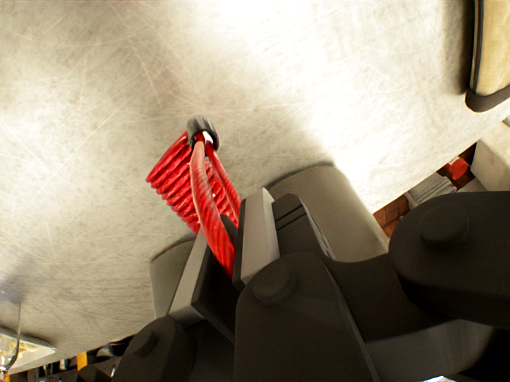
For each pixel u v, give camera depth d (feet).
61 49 0.450
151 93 0.604
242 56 0.600
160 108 0.640
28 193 0.676
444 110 0.926
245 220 0.187
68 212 0.782
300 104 0.747
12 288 0.986
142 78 0.569
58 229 0.819
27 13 0.359
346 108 0.799
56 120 0.562
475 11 0.558
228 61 0.601
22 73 0.445
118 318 1.470
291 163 0.912
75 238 0.876
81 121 0.591
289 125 0.793
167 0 0.457
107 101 0.580
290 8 0.534
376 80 0.745
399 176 1.174
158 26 0.493
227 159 0.824
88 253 0.956
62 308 1.230
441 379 13.626
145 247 1.024
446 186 6.423
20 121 0.521
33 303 1.127
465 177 7.722
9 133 0.528
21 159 0.592
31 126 0.543
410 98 0.833
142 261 1.088
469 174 7.673
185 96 0.637
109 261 1.028
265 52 0.607
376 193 1.218
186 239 1.057
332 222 0.790
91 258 0.983
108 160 0.699
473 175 7.566
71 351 1.833
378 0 0.547
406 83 0.779
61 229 0.824
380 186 1.184
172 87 0.610
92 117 0.594
